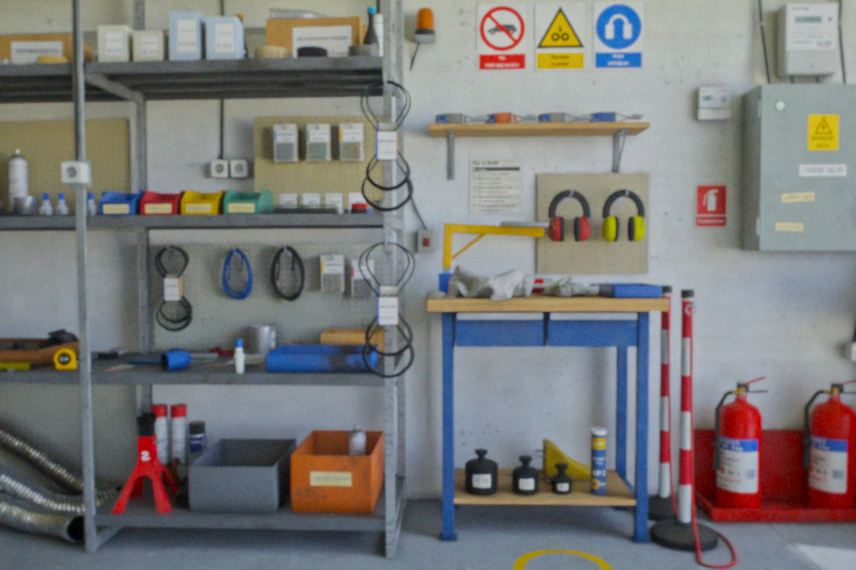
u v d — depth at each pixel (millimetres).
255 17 3028
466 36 2991
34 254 3119
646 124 2768
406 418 3077
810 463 2901
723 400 2866
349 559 2492
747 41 2939
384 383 2473
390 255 2451
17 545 2606
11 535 2698
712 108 2927
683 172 2976
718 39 2944
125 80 2644
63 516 2640
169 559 2493
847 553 2504
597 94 2977
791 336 2986
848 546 2562
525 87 2990
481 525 2794
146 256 3022
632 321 2578
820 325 2979
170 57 2494
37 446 3014
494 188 3013
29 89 2833
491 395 3056
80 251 2501
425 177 3026
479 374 3054
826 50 2845
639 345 2590
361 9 3006
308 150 2911
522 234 2859
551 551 2548
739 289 2987
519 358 3043
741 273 2984
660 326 2879
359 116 2945
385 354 2443
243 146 3055
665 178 2980
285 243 3066
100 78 2612
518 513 2918
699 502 2949
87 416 2527
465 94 3002
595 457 2669
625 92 2972
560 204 2993
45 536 2690
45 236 3113
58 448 3070
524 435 3057
